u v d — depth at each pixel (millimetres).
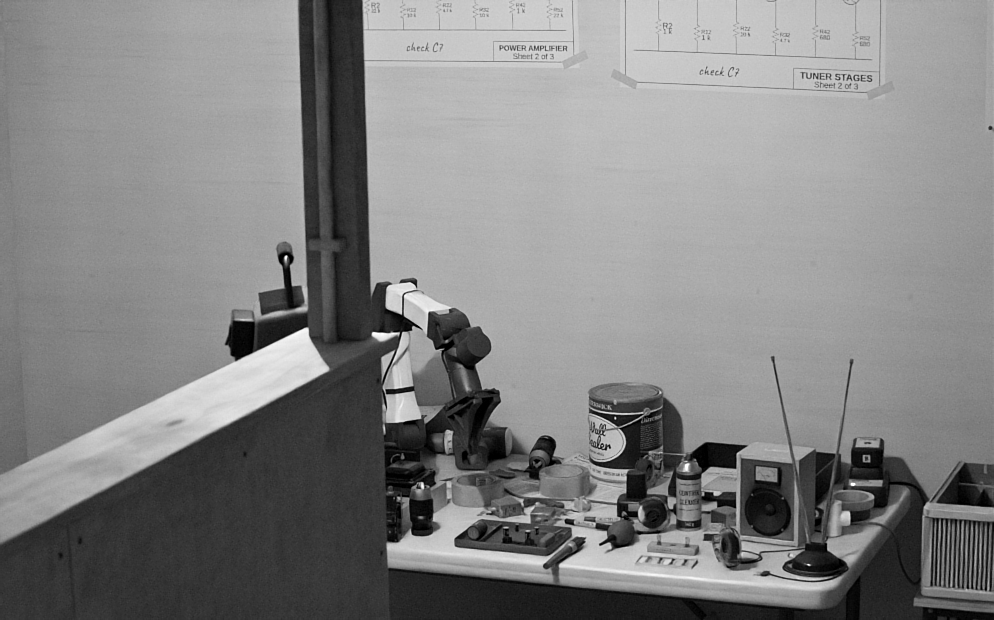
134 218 5973
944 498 5106
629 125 5470
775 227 5395
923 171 5250
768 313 5440
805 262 5386
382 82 5665
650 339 5553
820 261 5373
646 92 5441
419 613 5905
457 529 5124
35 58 5987
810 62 5291
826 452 5455
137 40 5874
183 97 5859
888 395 5377
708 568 4832
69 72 5959
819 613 5536
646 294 5535
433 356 5756
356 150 3139
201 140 5864
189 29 5817
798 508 4929
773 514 4974
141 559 2642
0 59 5998
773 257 5410
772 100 5340
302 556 3026
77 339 6101
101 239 6019
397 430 5376
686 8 5367
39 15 5959
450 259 5691
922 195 5261
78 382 6125
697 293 5491
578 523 5124
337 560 3125
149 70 5878
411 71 5633
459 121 5615
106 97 5935
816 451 5463
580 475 5341
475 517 5206
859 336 5375
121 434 2740
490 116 5585
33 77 5999
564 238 5579
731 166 5404
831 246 5358
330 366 3049
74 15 5923
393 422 5387
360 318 3182
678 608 5659
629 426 5412
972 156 5204
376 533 3237
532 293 5634
